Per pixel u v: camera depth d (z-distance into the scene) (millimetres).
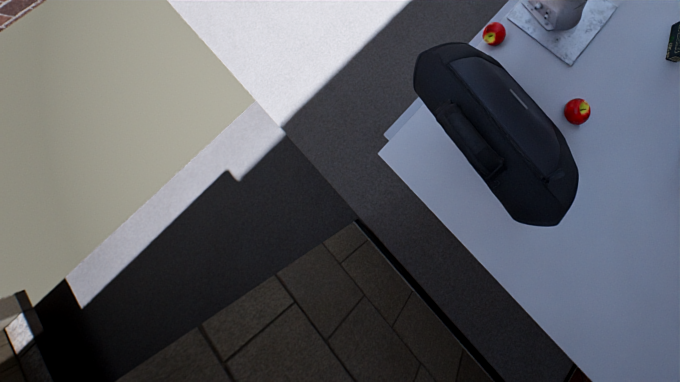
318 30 1498
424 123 621
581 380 958
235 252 1298
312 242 1301
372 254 1111
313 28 1503
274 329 689
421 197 573
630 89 630
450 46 406
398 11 1518
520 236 545
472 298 1098
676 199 557
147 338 1205
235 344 618
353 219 1326
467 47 432
